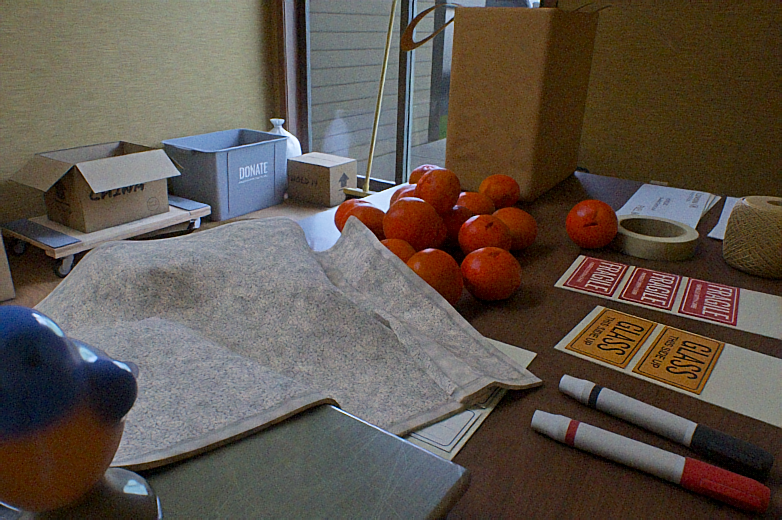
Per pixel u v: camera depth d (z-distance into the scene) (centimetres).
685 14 237.2
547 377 46.7
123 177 247.1
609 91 262.0
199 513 27.3
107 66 285.0
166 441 31.3
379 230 66.6
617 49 255.2
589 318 56.0
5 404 17.5
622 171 268.7
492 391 44.2
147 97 305.9
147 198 267.8
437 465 30.7
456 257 70.1
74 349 19.8
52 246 232.1
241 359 38.9
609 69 259.3
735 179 243.9
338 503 28.1
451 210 71.8
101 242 246.3
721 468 35.0
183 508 27.6
